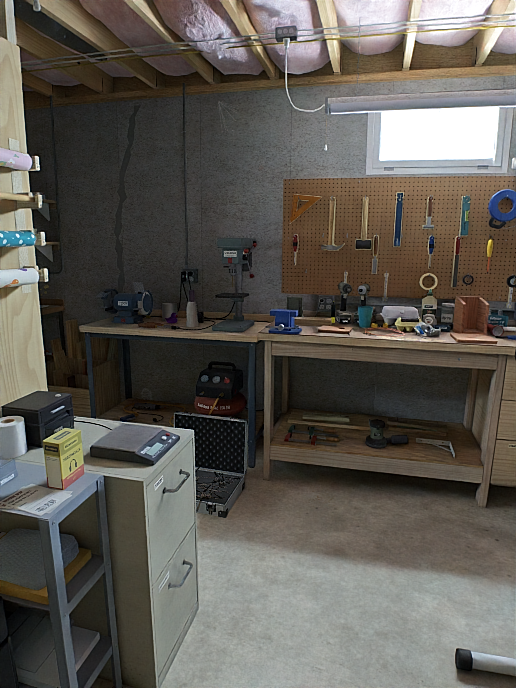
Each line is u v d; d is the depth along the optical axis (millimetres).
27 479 1206
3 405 1426
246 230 3055
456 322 2517
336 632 1630
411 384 3006
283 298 3092
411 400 3028
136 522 1264
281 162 2910
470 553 2060
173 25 2171
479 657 1455
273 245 3033
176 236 3182
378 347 2389
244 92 2873
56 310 3426
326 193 2861
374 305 2935
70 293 3481
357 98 2136
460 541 2147
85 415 3199
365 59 2811
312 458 2609
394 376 3022
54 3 2025
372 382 3066
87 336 2950
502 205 2637
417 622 1673
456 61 2695
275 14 2119
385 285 2874
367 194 2804
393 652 1545
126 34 2391
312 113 2803
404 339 2338
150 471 1282
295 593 1820
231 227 3076
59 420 1493
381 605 1757
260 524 2279
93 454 1360
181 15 2084
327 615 1708
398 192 2759
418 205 2747
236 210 3043
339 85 2733
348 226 2871
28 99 3406
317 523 2291
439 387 2966
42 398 1497
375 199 2799
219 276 3168
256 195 2991
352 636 1613
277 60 2583
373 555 2050
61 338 3534
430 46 2711
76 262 3413
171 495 1421
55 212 3369
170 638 1475
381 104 2119
